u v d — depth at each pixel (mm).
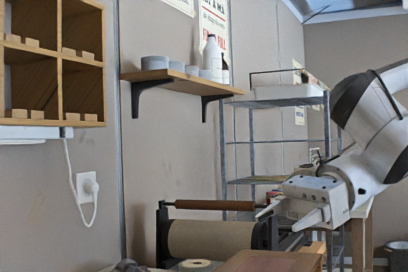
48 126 906
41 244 1052
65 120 924
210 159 2039
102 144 1298
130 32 1451
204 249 1297
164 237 1351
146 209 1512
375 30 3976
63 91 1099
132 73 1359
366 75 706
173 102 1721
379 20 3959
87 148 1233
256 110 2724
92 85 1062
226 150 2231
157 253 1381
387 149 661
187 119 1831
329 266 1875
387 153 662
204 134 1985
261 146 2798
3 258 940
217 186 2107
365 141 689
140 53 1507
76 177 1174
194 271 1058
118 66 1384
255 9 2787
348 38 4076
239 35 2477
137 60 1488
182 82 1497
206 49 1827
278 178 2200
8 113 784
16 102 955
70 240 1151
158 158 1601
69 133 963
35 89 931
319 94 2171
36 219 1041
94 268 1238
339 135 2286
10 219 966
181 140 1774
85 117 981
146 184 1518
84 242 1203
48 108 916
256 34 2784
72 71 1087
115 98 1368
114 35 1369
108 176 1320
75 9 1039
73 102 1087
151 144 1558
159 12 1636
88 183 1195
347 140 4097
